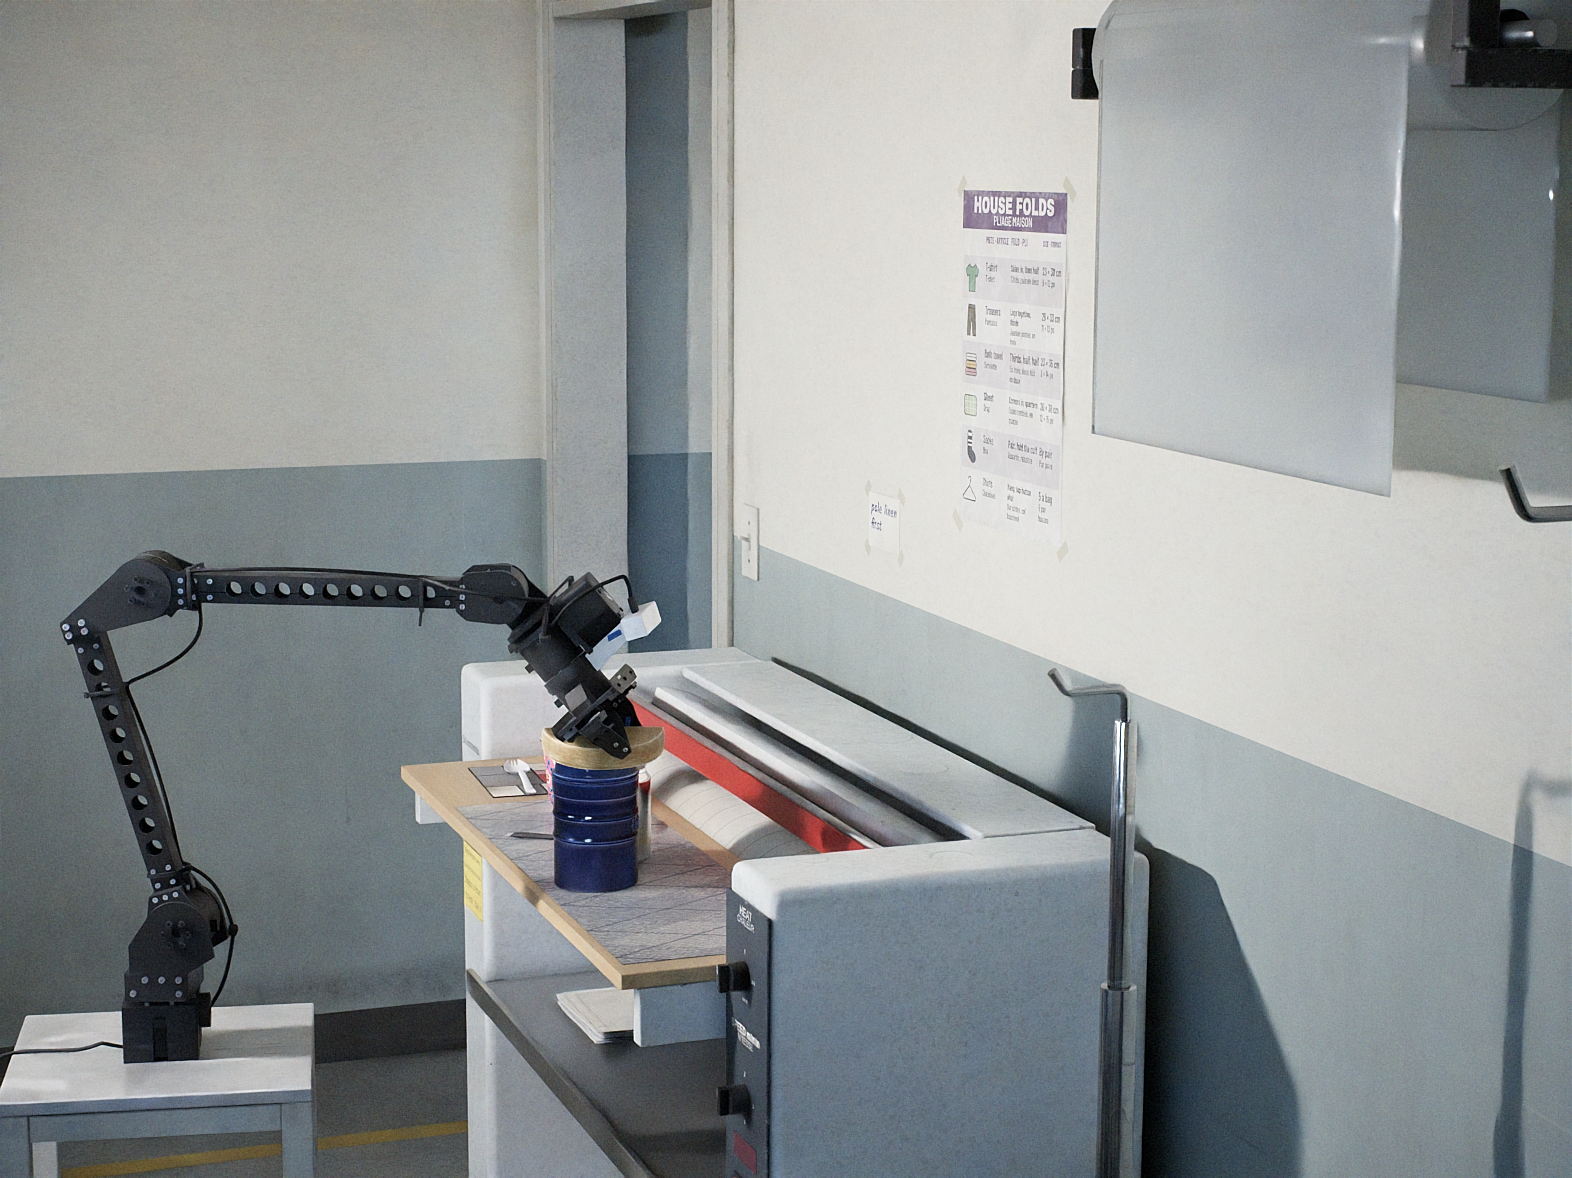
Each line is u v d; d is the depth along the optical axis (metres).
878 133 3.740
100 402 5.137
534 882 3.280
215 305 5.184
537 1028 3.781
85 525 5.163
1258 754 2.869
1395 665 2.617
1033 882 2.916
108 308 5.116
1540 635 2.400
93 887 5.274
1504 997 2.480
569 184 5.224
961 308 3.511
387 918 5.491
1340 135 2.658
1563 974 2.395
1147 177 3.029
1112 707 3.177
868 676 3.881
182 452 5.205
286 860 5.400
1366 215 2.623
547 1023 3.803
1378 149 2.597
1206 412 2.933
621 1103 3.486
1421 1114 2.617
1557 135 2.340
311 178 5.210
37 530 5.133
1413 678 2.590
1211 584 2.943
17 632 5.149
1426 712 2.572
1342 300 2.670
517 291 5.385
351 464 5.323
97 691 3.106
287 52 5.158
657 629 5.598
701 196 5.487
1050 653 3.323
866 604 3.873
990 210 3.415
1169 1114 3.098
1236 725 2.909
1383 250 2.599
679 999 2.943
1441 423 2.524
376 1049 5.522
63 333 5.094
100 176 5.073
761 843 3.402
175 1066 3.108
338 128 5.213
